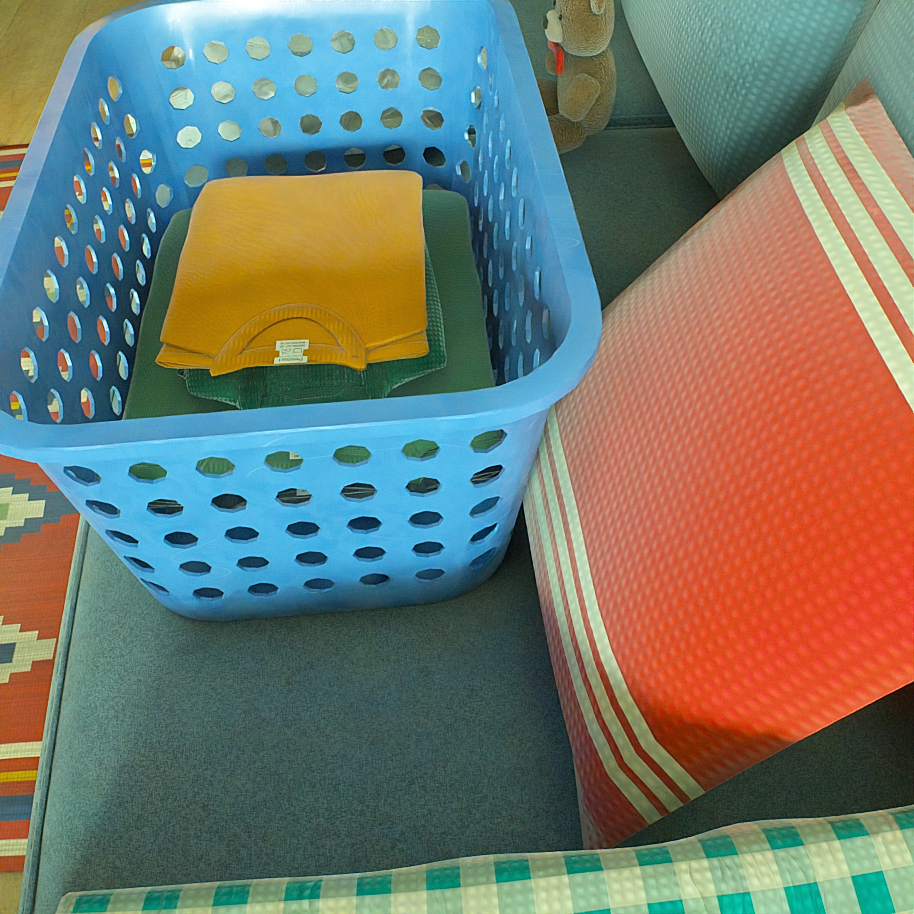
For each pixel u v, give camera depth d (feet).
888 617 1.576
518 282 2.435
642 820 1.961
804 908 1.458
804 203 1.959
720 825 2.125
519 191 2.408
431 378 2.556
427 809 2.158
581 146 3.850
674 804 1.915
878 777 2.183
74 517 4.450
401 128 3.188
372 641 2.433
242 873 2.082
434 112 3.665
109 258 2.644
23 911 2.063
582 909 1.467
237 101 3.070
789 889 1.477
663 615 1.853
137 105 2.944
